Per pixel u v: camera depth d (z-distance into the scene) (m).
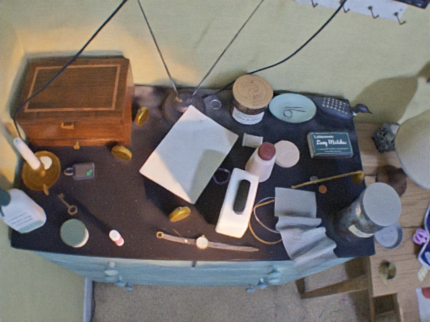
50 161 0.778
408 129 0.784
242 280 1.198
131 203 0.764
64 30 0.718
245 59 0.841
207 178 0.810
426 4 0.449
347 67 0.864
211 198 0.792
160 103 0.885
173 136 0.848
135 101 0.880
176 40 0.775
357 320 1.503
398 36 0.747
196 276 1.060
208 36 0.767
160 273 0.991
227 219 0.679
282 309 1.500
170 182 0.796
